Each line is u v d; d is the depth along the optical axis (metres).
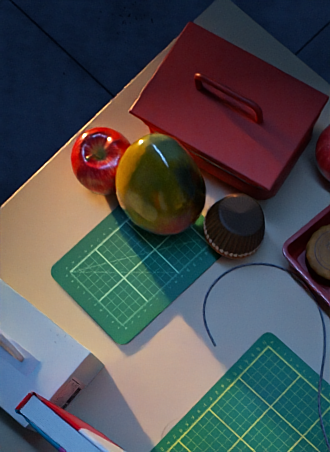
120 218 0.883
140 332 0.864
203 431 0.842
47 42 1.715
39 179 0.895
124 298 0.868
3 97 1.695
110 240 0.879
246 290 0.870
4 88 1.699
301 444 0.839
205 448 0.839
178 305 0.869
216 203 0.834
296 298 0.868
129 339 0.860
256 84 0.840
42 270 0.877
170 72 0.844
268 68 0.843
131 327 0.863
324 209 0.849
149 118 0.836
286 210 0.885
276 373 0.851
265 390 0.849
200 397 0.851
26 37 1.718
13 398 0.785
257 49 0.918
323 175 0.861
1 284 0.804
